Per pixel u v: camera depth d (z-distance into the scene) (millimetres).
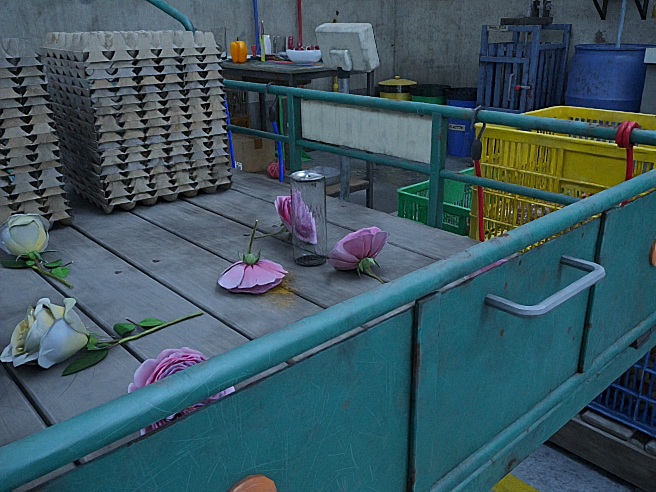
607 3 3641
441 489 504
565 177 1290
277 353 330
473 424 526
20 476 248
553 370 613
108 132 1215
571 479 1364
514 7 4085
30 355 696
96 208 1324
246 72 2681
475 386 510
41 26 3157
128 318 824
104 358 744
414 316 422
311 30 4333
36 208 1146
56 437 259
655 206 687
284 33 4184
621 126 859
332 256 933
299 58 2556
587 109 1612
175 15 1648
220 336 789
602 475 1374
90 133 1221
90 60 1153
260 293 908
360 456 423
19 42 1059
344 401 394
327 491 408
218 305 873
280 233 1153
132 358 743
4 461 246
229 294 906
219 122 1359
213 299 891
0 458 246
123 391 678
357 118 1282
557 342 601
